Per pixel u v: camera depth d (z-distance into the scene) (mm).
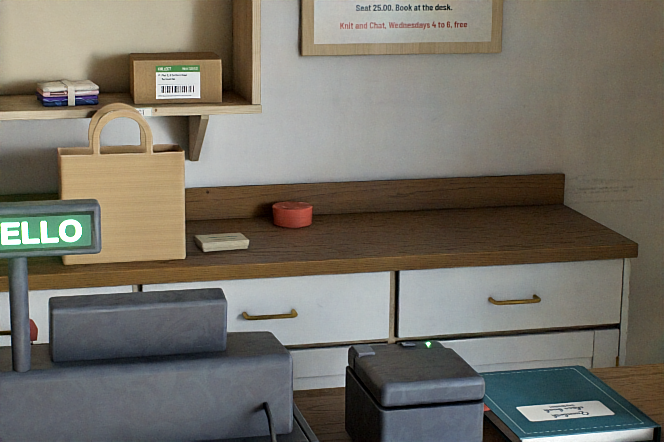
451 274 3286
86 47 3412
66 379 1667
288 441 1724
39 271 3065
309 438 1735
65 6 3380
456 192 3711
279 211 3489
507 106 3710
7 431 1664
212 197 3558
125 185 3114
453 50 3623
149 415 1701
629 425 1994
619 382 2248
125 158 3101
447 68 3648
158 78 3259
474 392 1853
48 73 3404
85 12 3394
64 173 3076
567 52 3717
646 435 1998
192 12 3454
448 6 3594
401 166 3676
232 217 3582
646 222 3879
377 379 1849
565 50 3714
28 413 1665
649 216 3878
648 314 3943
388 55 3603
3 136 3419
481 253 3275
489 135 3715
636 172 3840
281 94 3560
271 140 3579
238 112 3267
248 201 3583
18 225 1613
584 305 3386
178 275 3115
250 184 3591
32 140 3438
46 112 3164
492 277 3313
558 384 2159
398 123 3649
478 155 3720
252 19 3231
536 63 3703
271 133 3575
